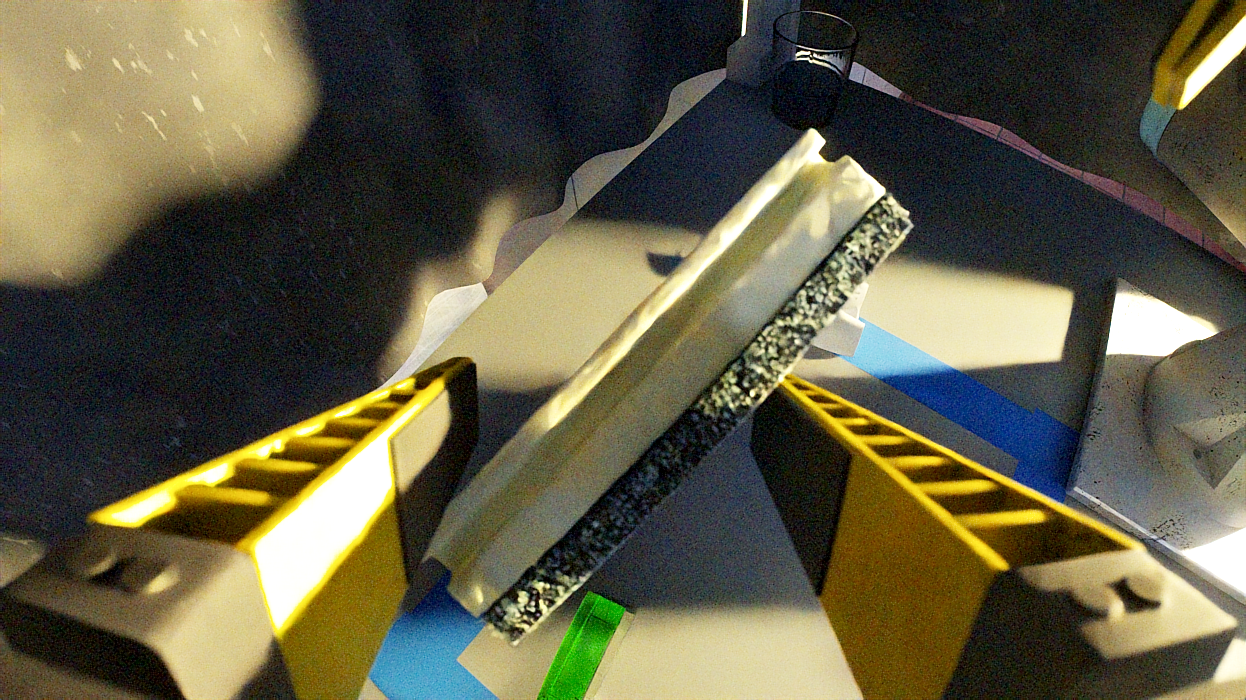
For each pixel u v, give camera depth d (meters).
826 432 0.081
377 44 0.242
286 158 0.231
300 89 0.231
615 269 0.394
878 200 0.097
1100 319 0.334
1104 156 0.396
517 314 0.381
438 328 0.435
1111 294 0.336
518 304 0.385
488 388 0.352
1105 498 0.259
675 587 0.278
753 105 0.487
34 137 0.144
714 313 0.096
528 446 0.095
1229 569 0.221
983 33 0.394
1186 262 0.353
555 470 0.098
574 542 0.095
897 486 0.059
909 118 0.466
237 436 0.292
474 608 0.095
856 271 0.096
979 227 0.389
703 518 0.296
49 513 0.198
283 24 0.211
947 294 0.358
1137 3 0.291
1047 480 0.281
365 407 0.082
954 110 0.464
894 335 0.345
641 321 0.096
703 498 0.302
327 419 0.074
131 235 0.194
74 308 0.182
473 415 0.117
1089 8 0.323
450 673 0.261
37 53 0.132
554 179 0.410
